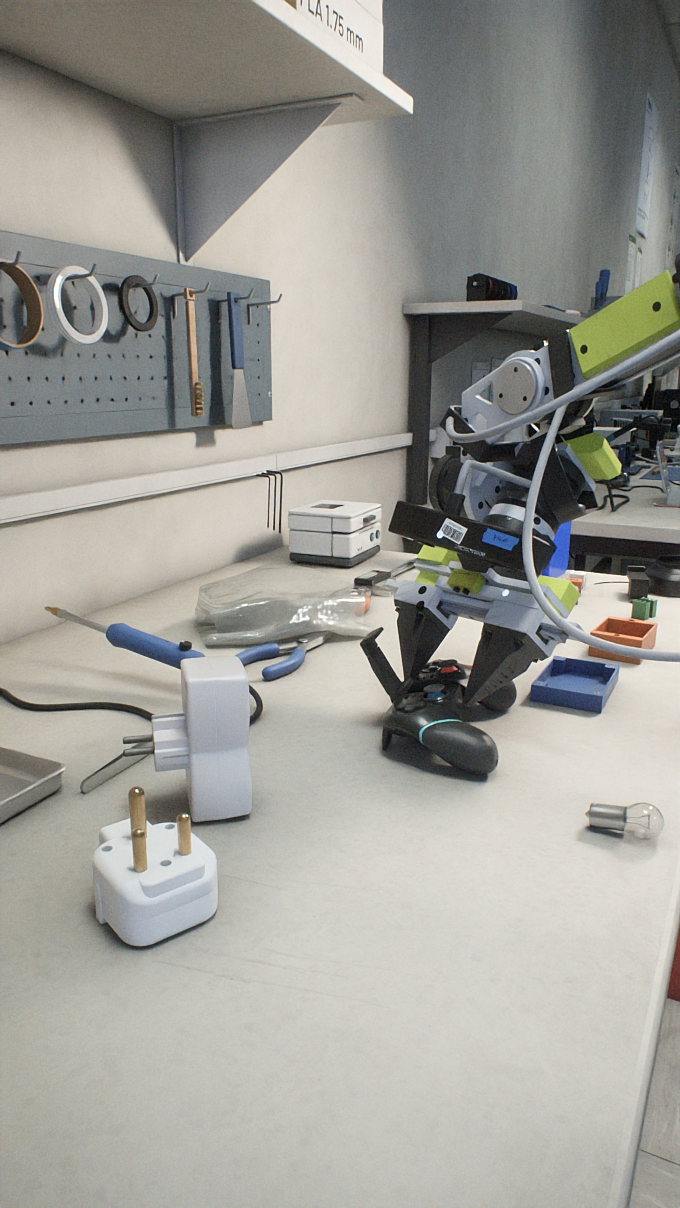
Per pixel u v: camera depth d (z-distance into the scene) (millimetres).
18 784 592
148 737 548
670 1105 1218
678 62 4559
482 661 649
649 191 4303
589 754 647
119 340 985
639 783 601
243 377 1170
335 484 1564
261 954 423
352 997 394
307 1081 347
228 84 907
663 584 1105
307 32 782
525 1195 300
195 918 439
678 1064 1290
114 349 980
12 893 471
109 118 949
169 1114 332
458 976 408
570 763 631
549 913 456
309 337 1411
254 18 737
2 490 881
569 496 676
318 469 1498
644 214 4212
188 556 1185
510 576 673
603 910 459
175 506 1145
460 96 1873
